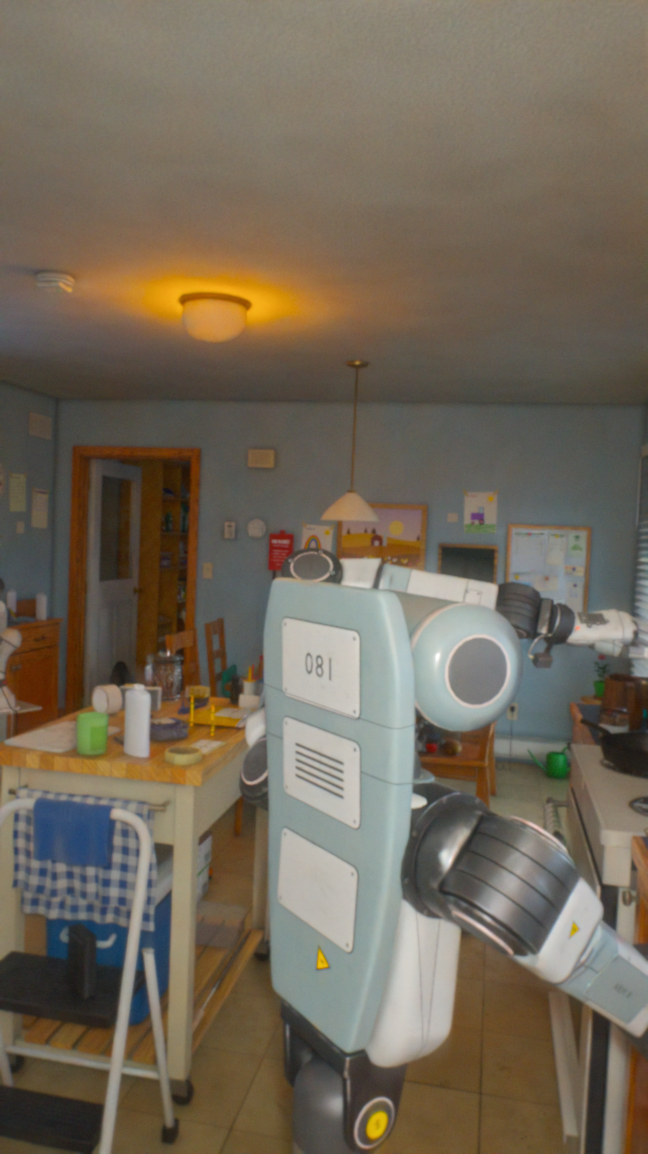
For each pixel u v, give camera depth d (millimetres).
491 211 2403
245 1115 2166
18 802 1970
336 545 5972
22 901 2208
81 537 6392
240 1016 2611
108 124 1975
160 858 2600
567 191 2244
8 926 2260
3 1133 1770
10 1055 2283
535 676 5727
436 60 1654
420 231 2585
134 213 2533
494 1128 2155
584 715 2906
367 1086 882
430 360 4451
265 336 4062
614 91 1738
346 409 5924
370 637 818
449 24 1535
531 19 1510
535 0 1456
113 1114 1770
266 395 5815
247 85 1777
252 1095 2245
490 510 5748
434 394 5492
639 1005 896
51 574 6415
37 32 1613
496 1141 2108
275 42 1616
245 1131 2107
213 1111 2176
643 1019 911
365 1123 880
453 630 843
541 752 5675
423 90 1767
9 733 5186
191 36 1607
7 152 2146
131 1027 2326
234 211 2485
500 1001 2757
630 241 2591
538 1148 2089
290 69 1708
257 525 6030
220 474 6126
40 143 2088
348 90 1780
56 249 2895
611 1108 1748
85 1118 1802
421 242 2681
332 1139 895
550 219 2444
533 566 5694
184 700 2953
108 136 2036
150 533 7444
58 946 2357
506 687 863
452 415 5778
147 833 1904
